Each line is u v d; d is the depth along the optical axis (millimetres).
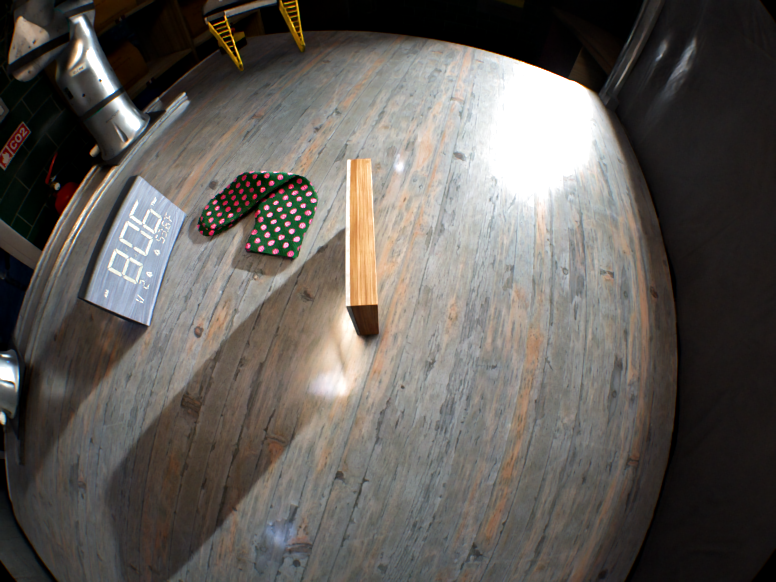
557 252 336
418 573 191
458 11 1695
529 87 514
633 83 426
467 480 235
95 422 230
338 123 428
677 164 315
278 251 323
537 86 522
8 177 275
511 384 273
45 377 239
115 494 193
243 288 312
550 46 1317
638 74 394
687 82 224
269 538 204
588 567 168
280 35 652
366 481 236
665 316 299
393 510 224
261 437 249
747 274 154
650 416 244
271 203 351
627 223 363
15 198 337
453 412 263
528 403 264
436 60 542
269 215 344
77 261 329
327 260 327
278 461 240
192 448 237
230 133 429
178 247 335
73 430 216
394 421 260
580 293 313
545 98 499
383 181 374
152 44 728
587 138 448
